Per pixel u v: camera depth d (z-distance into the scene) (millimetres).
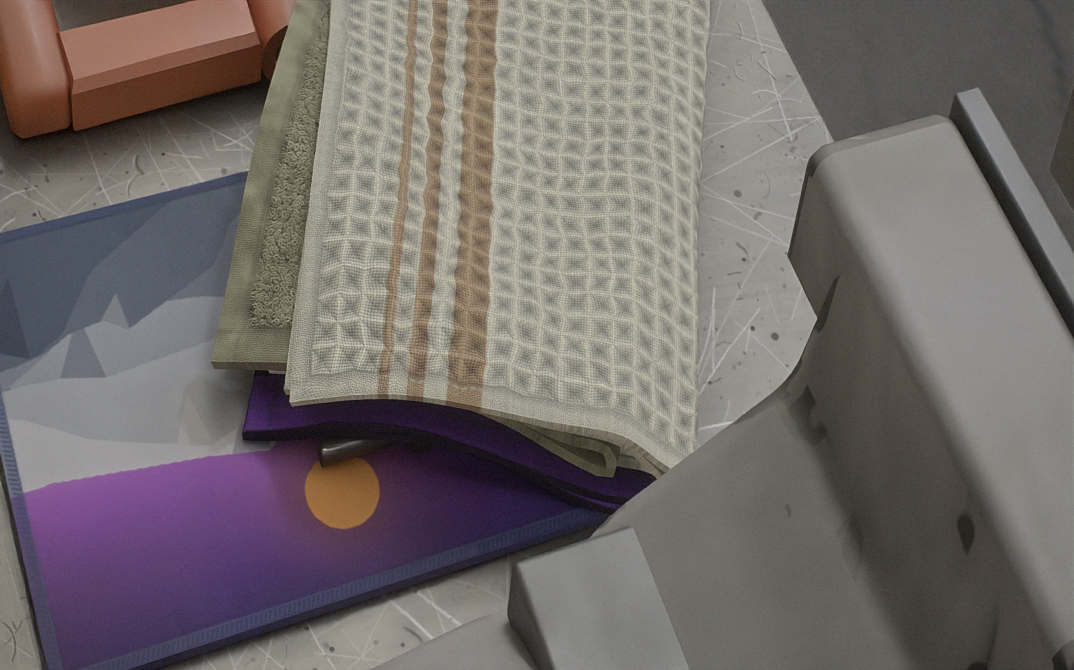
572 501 709
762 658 504
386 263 707
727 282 779
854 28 2229
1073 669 447
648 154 767
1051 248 506
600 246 736
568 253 734
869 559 503
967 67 2216
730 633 510
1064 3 2289
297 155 737
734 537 520
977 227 510
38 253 744
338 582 683
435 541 696
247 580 680
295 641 675
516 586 520
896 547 495
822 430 519
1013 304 497
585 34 803
